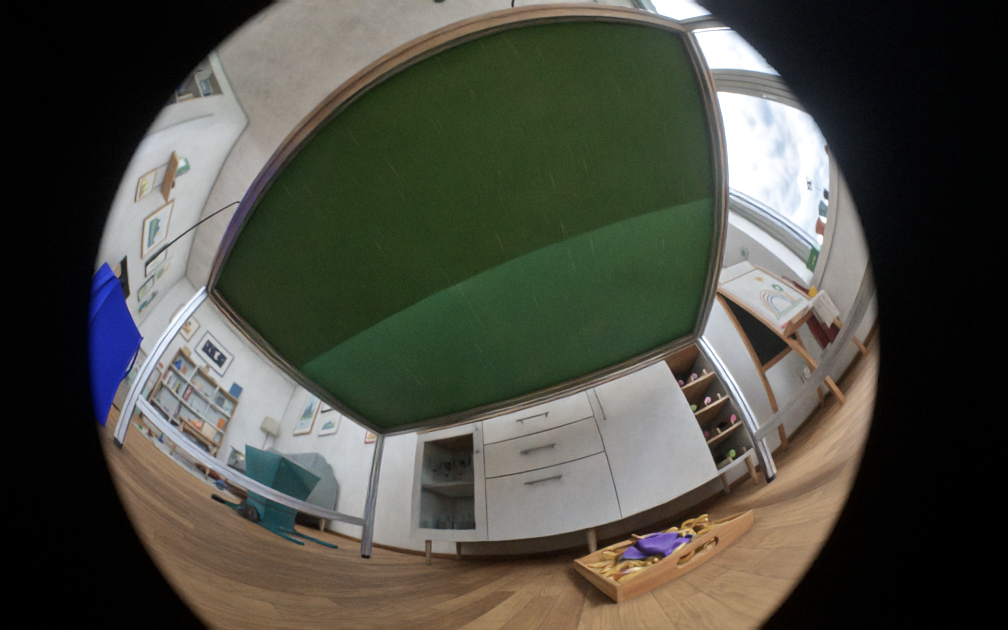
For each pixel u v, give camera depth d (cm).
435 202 48.8
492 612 26.9
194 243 153.7
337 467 206.8
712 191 39.8
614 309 73.5
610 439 88.8
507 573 65.3
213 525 20.9
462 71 27.0
